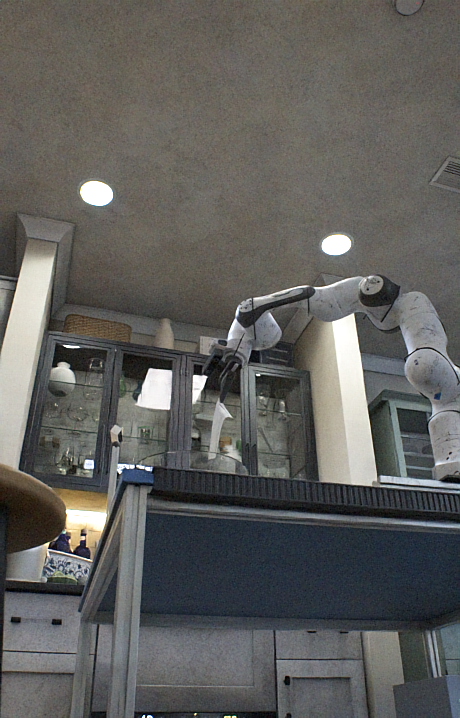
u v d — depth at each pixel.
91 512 2.986
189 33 2.207
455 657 2.685
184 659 2.229
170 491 1.069
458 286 3.468
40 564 2.349
